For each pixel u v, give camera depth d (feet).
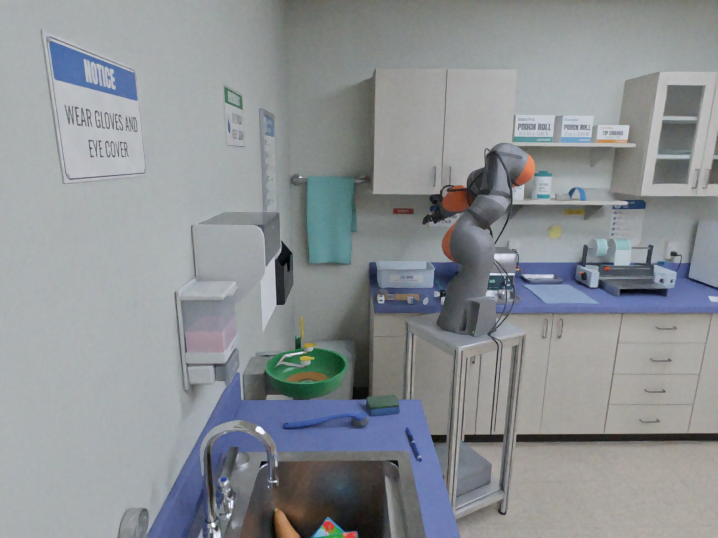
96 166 2.179
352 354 9.310
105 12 2.272
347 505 4.005
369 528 4.056
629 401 8.711
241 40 5.129
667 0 8.763
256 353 5.904
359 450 4.070
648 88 8.377
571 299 8.407
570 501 7.576
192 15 3.529
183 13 3.338
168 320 3.074
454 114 8.172
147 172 2.749
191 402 3.528
